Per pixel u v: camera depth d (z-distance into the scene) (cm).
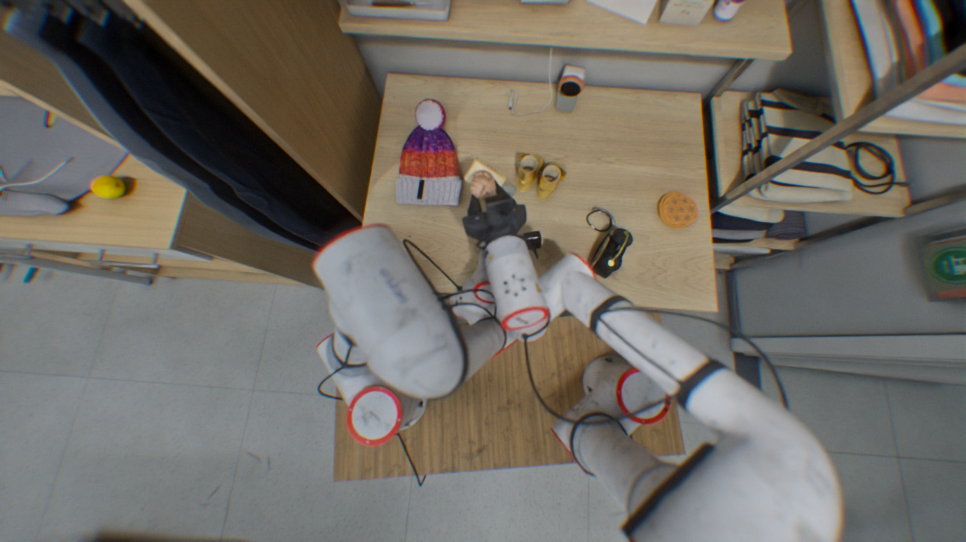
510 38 76.2
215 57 53.1
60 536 151.7
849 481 158.6
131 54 50.8
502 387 94.7
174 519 153.5
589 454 62.8
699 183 103.2
